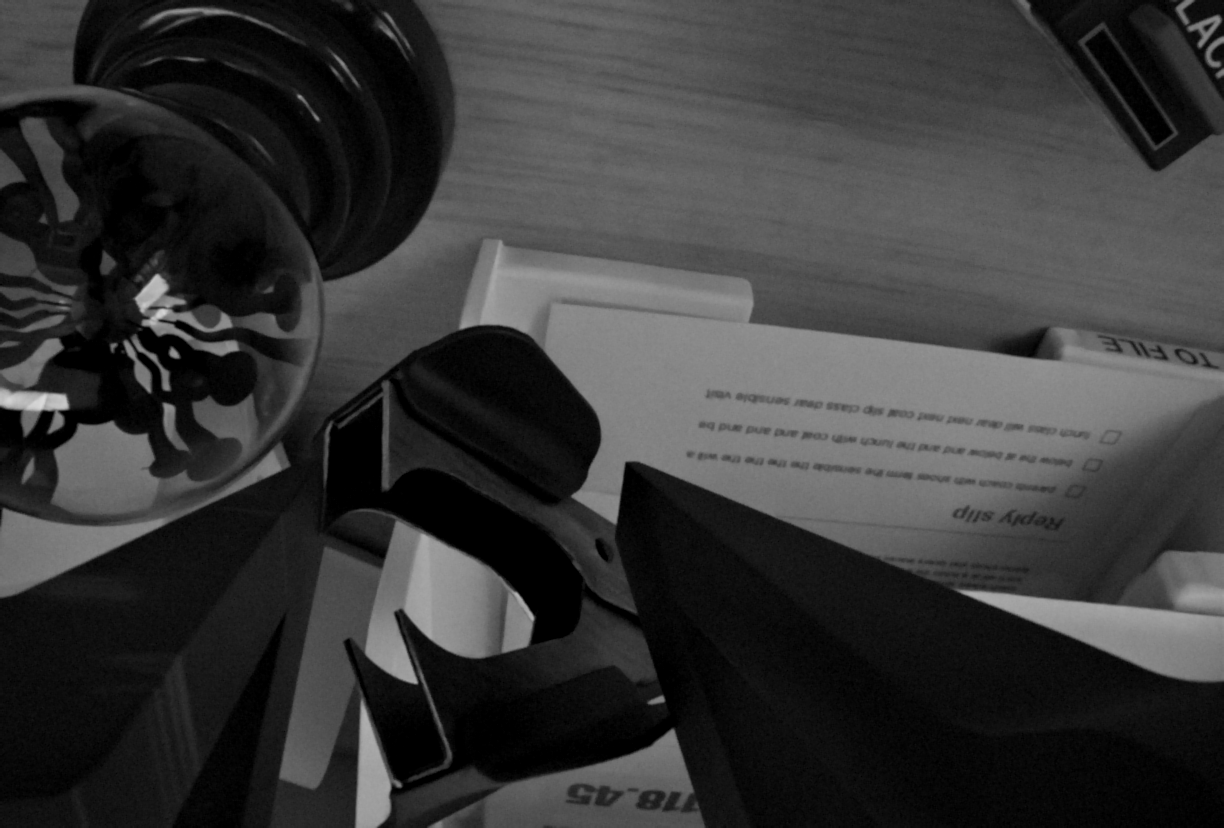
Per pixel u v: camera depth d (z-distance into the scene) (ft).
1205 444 0.932
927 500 0.987
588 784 0.826
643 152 0.764
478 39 0.696
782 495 0.984
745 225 0.812
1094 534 1.024
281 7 0.585
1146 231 0.802
